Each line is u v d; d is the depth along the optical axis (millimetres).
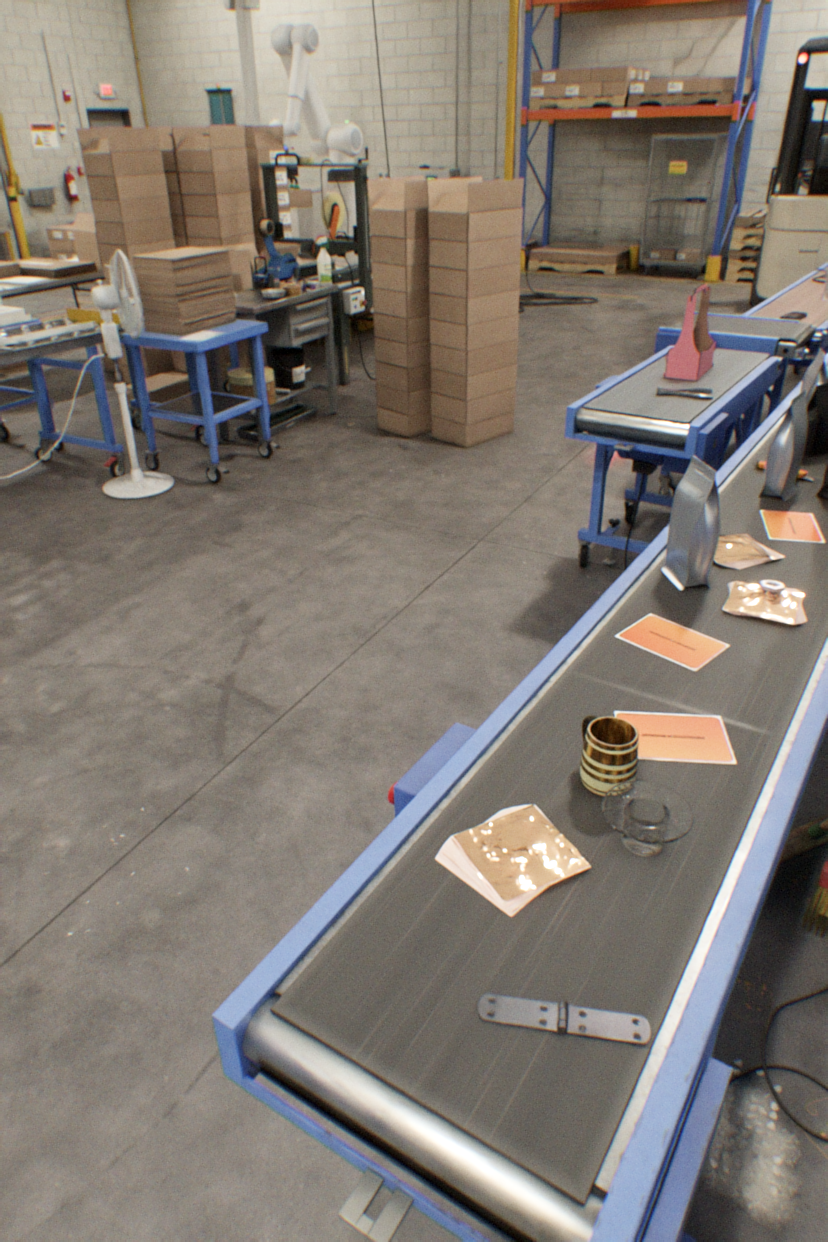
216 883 2301
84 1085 1820
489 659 3241
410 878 1176
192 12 13657
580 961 1055
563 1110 896
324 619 3527
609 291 10246
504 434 5574
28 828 2496
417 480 4892
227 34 13538
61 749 2813
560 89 10652
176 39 13999
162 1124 1745
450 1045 962
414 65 12381
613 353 7495
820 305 5037
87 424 5944
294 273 5630
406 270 5053
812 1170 1647
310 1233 1568
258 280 5496
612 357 7369
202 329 4723
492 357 5223
